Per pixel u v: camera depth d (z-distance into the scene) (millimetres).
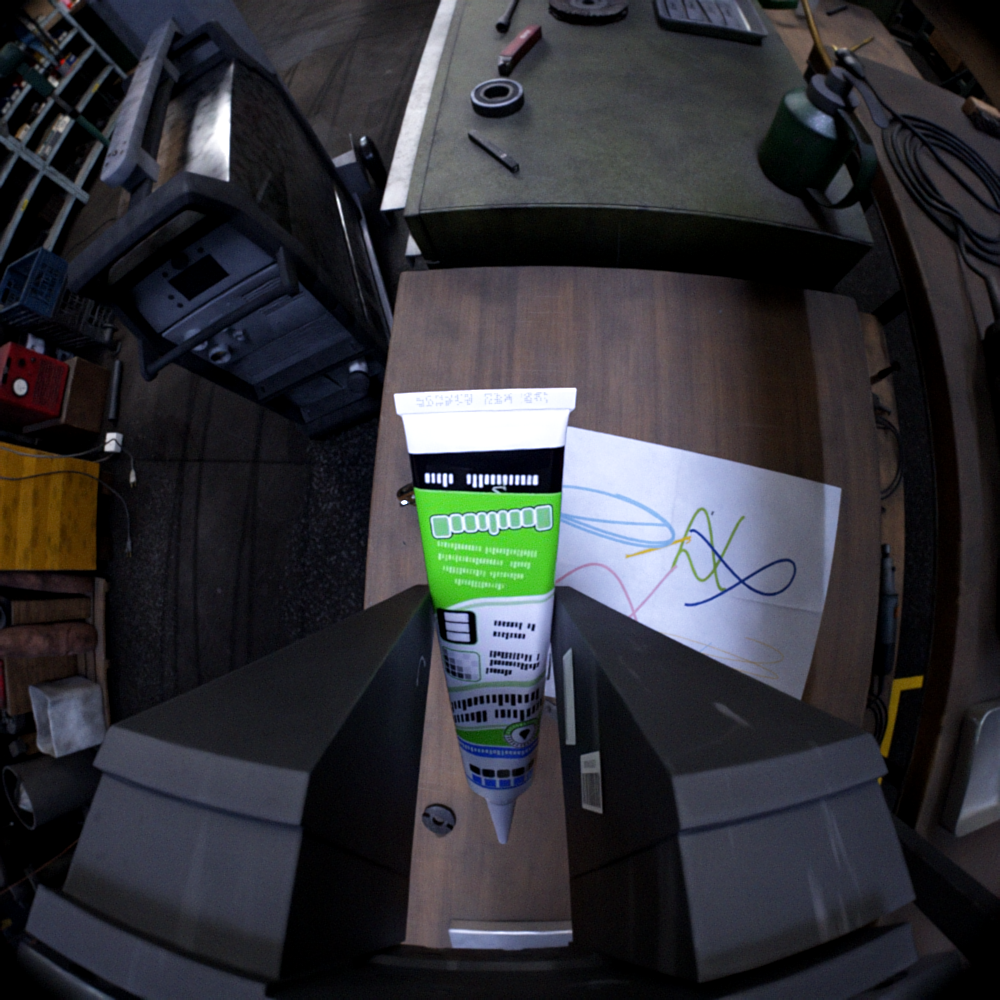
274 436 1279
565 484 341
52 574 1121
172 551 1294
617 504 334
